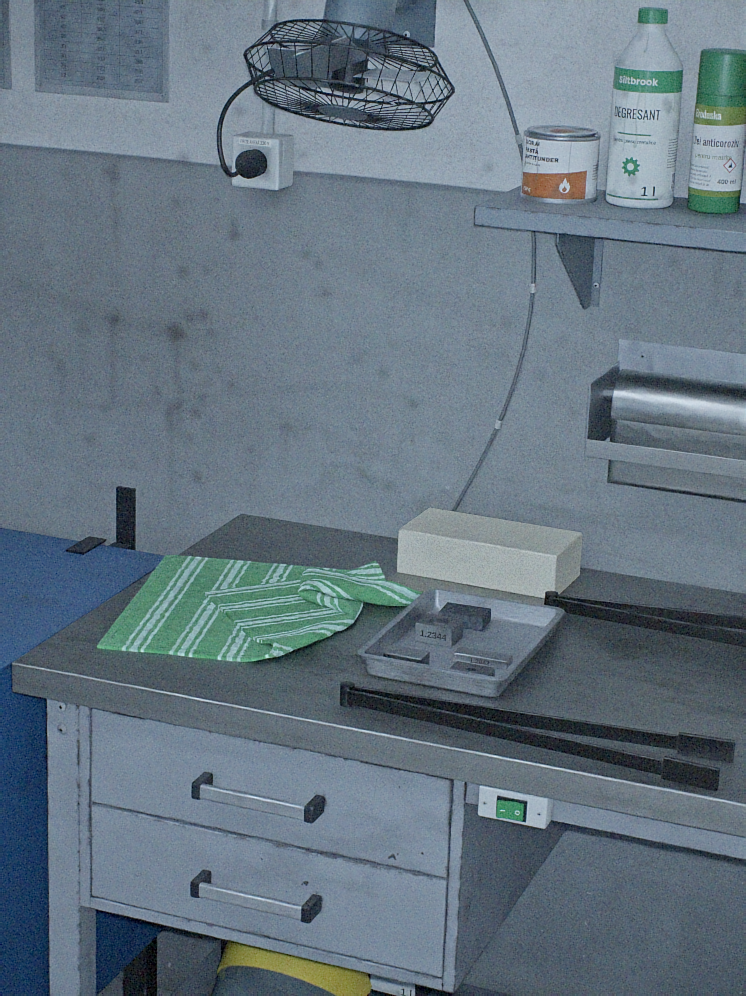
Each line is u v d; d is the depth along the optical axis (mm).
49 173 3095
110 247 3090
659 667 2581
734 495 2716
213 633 2622
